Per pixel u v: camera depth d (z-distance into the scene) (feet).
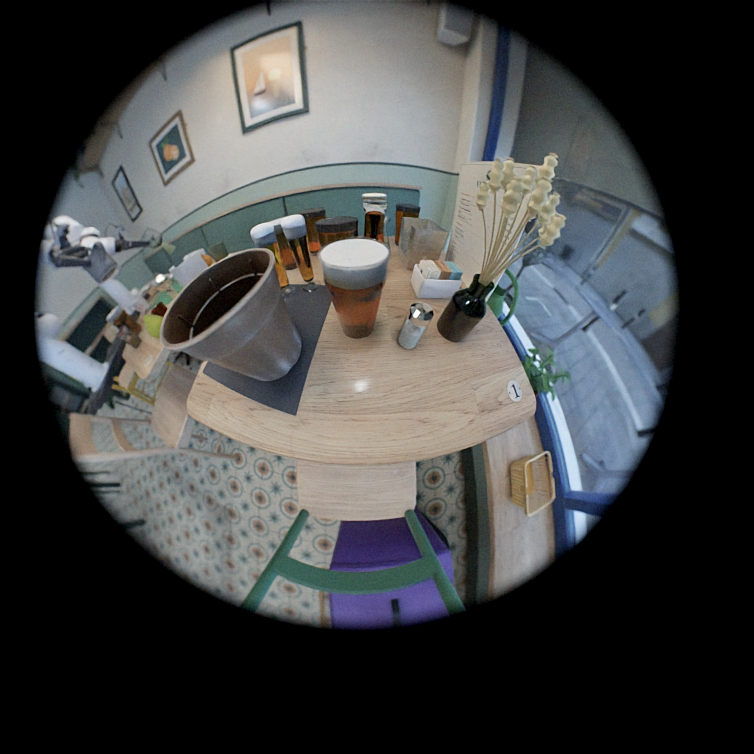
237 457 1.548
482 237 0.716
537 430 0.692
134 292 1.445
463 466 1.447
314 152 1.831
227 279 0.581
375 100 1.073
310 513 0.563
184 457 1.139
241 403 0.552
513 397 0.483
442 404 0.552
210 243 2.806
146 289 1.694
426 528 0.525
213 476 1.127
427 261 0.959
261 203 2.359
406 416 0.537
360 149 1.822
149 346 0.693
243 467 1.466
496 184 0.266
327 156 1.913
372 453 0.438
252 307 0.350
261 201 2.305
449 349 0.746
